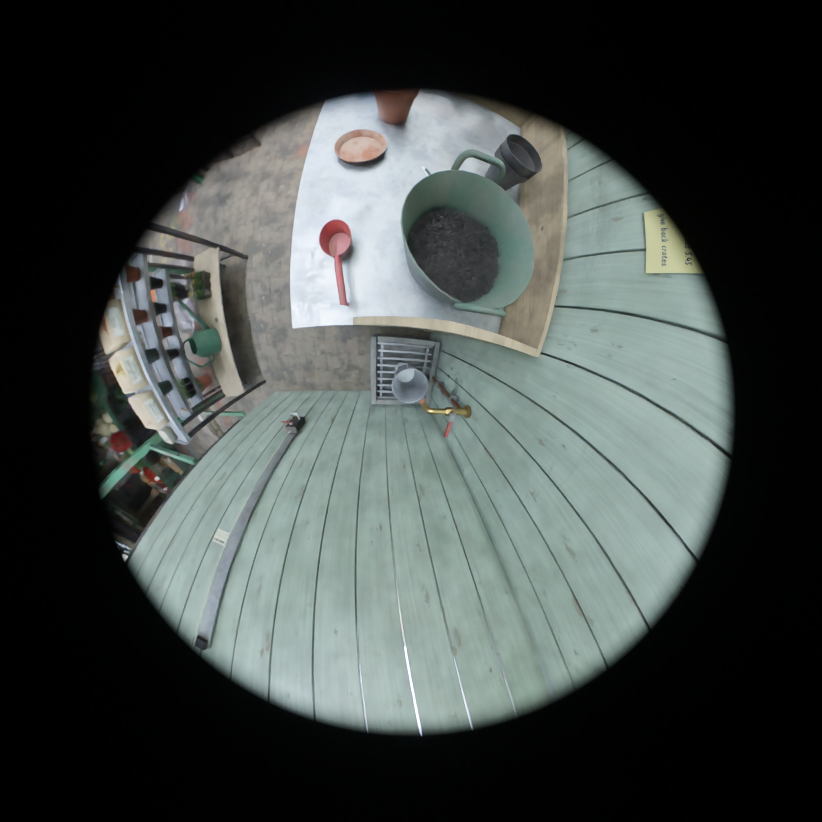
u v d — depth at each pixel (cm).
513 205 9.5
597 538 9.3
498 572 26.4
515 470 33.1
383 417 94.8
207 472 31.2
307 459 57.0
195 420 93.4
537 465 26.6
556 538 16.9
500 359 39.6
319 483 48.6
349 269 23.0
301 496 41.9
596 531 10.0
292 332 88.4
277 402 93.8
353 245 19.8
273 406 88.3
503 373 38.8
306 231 14.9
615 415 11.1
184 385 40.9
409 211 12.8
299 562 23.7
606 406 12.7
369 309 29.3
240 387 73.7
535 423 28.2
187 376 42.8
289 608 12.2
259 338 81.6
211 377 79.6
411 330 107.4
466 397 60.7
